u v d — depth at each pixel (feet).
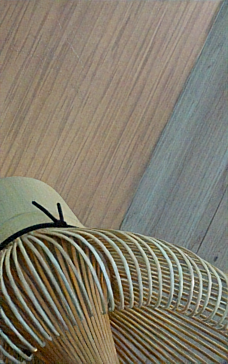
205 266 0.550
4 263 0.720
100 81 1.337
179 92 1.399
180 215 5.609
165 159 5.475
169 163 5.493
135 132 1.380
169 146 5.466
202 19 1.382
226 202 5.724
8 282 0.707
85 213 1.377
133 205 5.458
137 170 1.396
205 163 5.596
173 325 0.693
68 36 1.301
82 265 0.708
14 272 0.708
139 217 5.494
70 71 1.314
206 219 5.693
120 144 1.374
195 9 1.373
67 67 1.311
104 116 1.353
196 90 5.453
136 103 1.369
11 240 0.716
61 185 1.350
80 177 1.360
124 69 1.348
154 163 5.451
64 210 0.790
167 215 5.571
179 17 1.365
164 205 5.546
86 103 1.336
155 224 5.551
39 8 1.274
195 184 5.602
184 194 5.586
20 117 1.300
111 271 0.742
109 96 1.348
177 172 5.530
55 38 1.294
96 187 1.374
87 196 1.372
